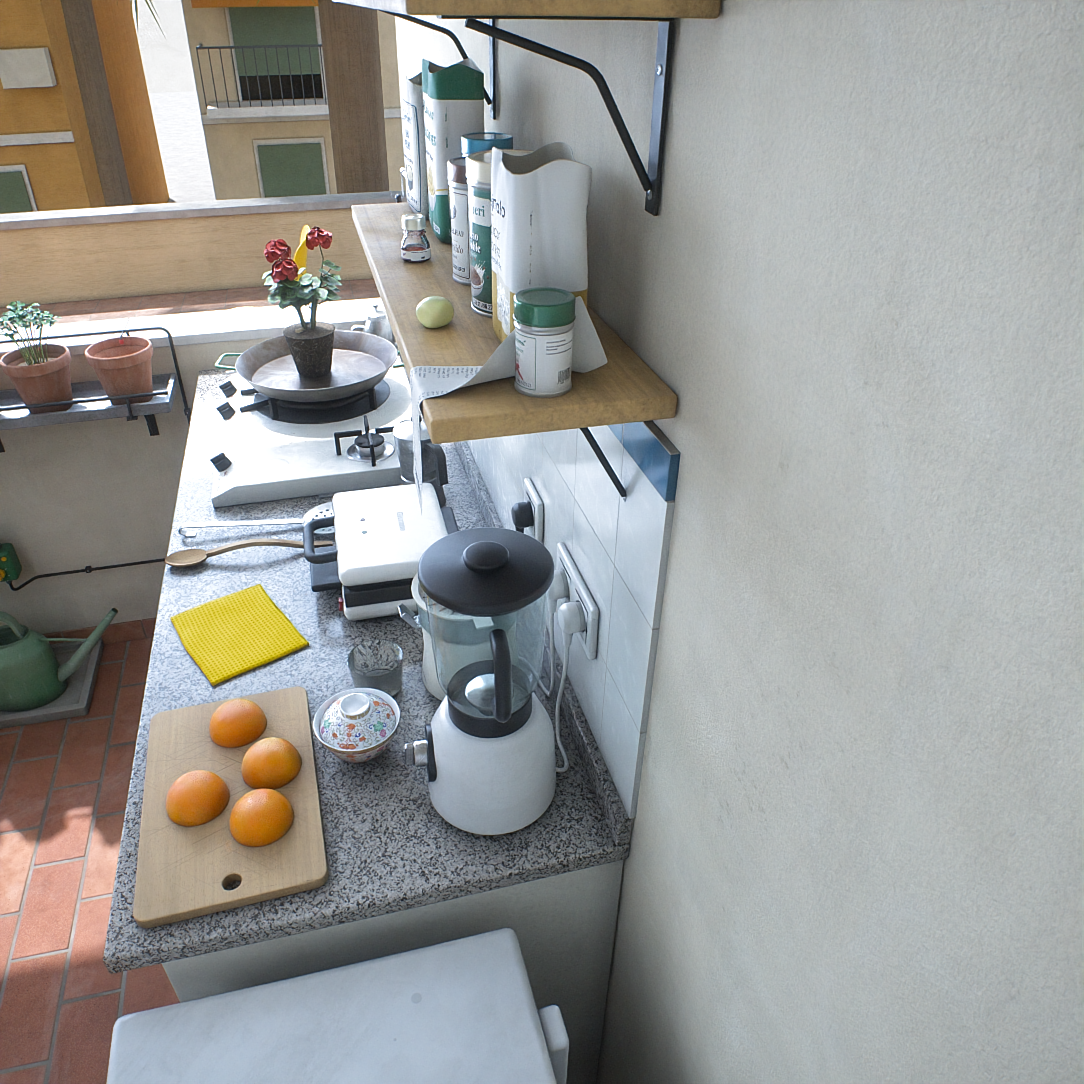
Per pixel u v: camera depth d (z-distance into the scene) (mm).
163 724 1165
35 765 2246
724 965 789
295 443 1814
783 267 529
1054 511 351
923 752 458
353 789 1097
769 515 592
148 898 941
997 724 400
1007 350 363
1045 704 369
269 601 1417
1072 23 307
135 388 2096
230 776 1091
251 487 1669
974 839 426
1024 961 400
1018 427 363
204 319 2312
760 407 583
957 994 454
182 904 936
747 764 682
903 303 425
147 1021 888
